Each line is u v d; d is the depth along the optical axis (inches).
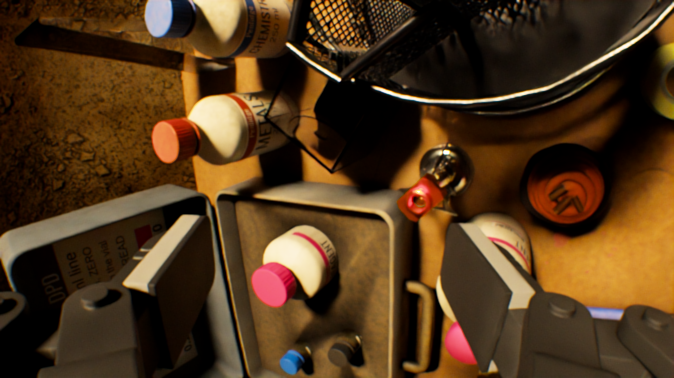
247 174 16.95
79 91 30.27
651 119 9.13
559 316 2.32
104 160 33.43
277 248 13.23
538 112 10.67
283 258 12.95
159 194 14.38
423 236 13.76
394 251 11.78
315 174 15.19
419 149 12.85
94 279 13.77
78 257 13.14
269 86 14.97
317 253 13.19
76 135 31.37
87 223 11.39
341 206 12.14
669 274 9.93
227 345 17.70
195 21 9.80
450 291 3.89
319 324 15.59
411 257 13.82
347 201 12.47
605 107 9.69
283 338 17.02
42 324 2.17
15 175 27.92
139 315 2.42
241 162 16.91
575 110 10.13
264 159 16.22
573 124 10.27
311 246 13.22
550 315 2.33
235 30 10.66
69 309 2.10
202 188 18.74
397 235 11.89
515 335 2.58
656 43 8.49
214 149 11.66
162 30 9.32
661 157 9.26
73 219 11.83
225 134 11.56
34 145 28.85
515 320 2.60
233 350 17.44
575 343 2.05
